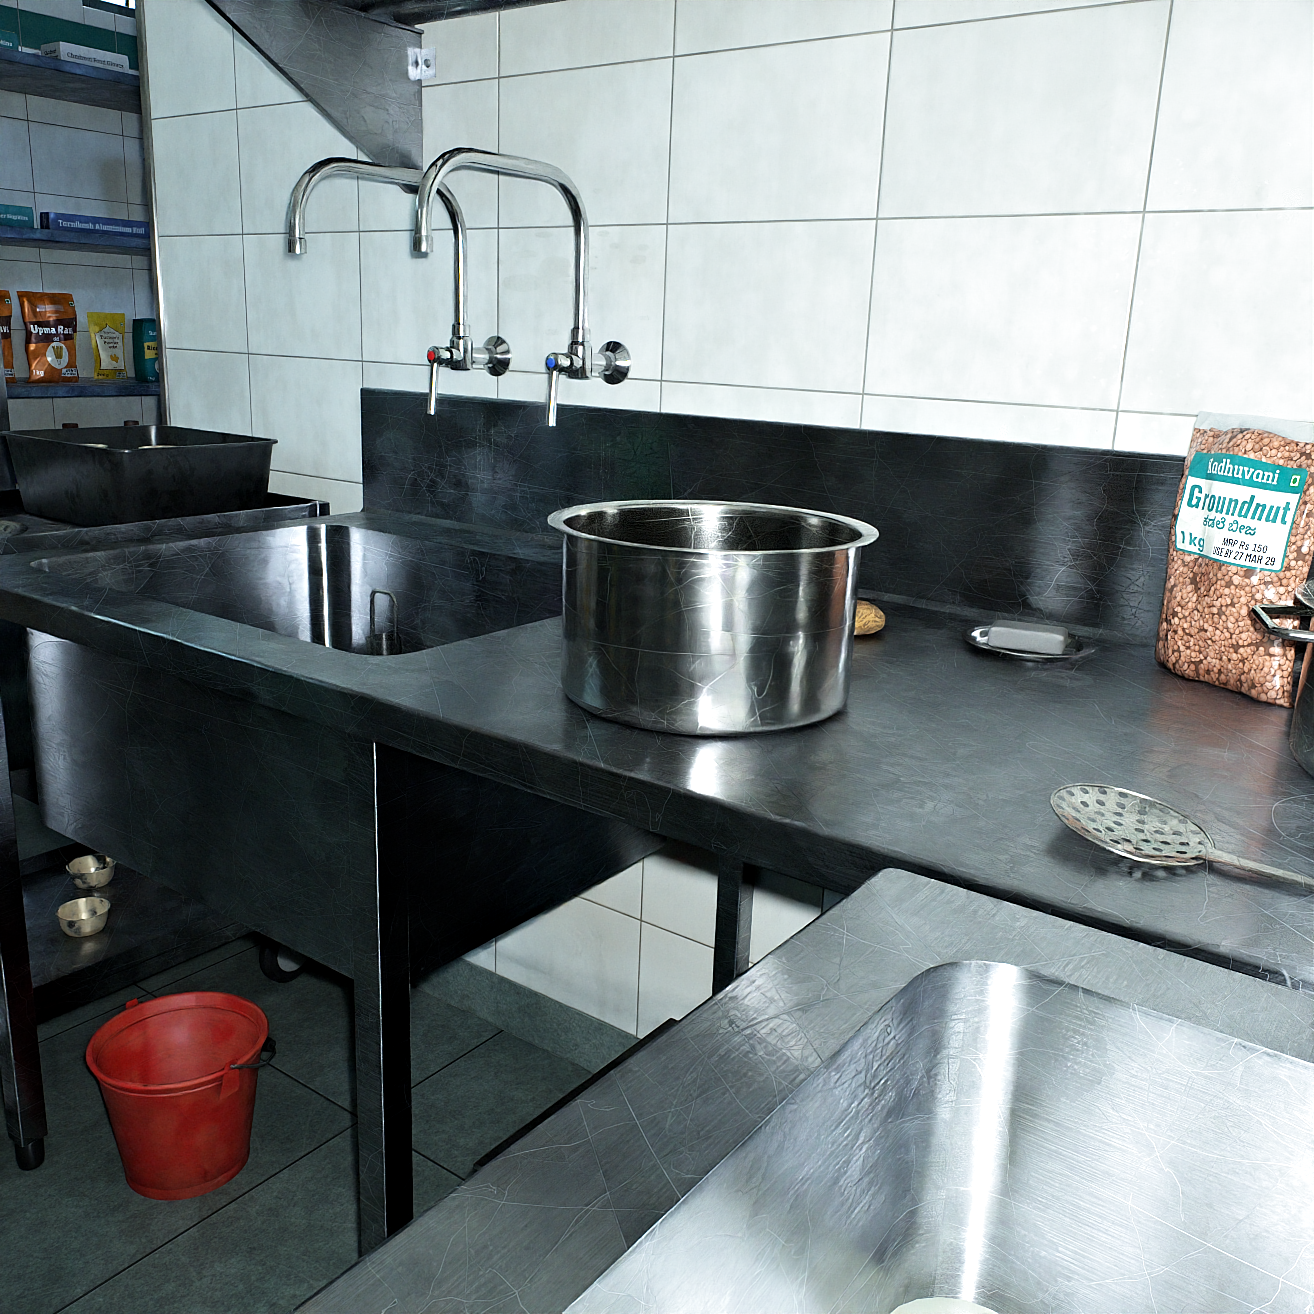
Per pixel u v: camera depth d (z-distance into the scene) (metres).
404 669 1.088
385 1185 1.161
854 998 0.572
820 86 1.412
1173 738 0.975
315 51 1.617
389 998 1.118
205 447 1.846
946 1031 0.619
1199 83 1.182
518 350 1.759
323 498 2.080
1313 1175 0.541
